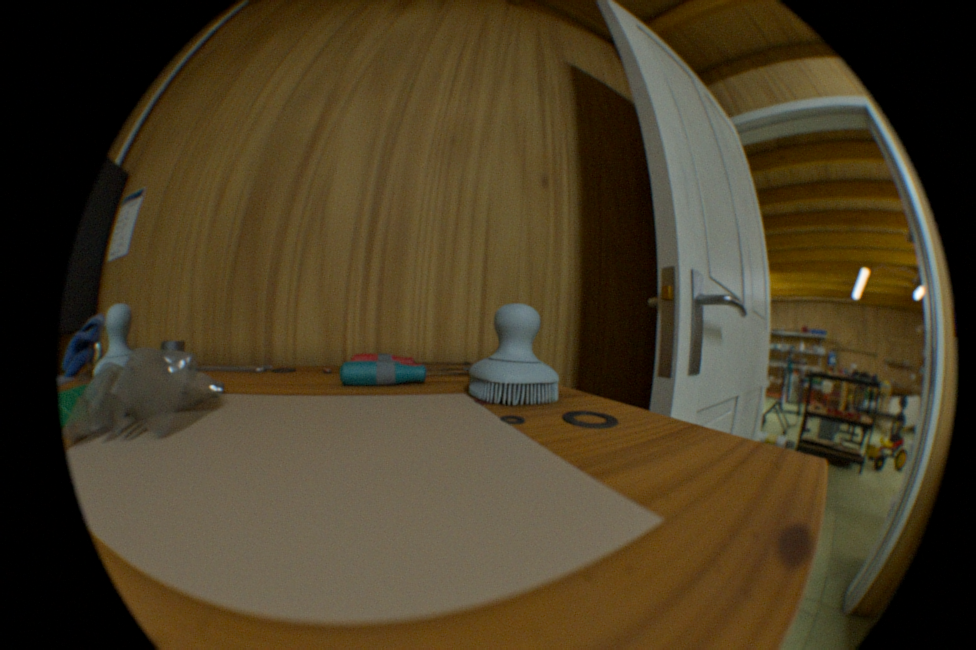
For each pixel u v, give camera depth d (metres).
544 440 0.166
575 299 0.665
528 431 0.182
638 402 0.819
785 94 0.307
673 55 0.391
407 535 0.071
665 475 0.114
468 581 0.055
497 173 0.540
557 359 0.658
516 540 0.074
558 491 0.104
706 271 0.389
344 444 0.130
